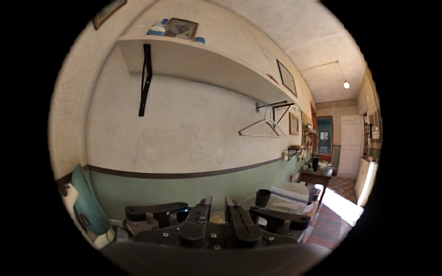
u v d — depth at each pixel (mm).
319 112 2362
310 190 1124
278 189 559
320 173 766
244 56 570
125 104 282
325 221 418
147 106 327
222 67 310
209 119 446
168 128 367
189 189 397
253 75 336
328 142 3606
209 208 87
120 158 270
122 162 273
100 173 210
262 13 496
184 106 396
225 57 255
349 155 1078
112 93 247
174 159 375
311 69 1119
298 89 1125
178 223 64
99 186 195
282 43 875
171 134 372
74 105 92
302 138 1055
